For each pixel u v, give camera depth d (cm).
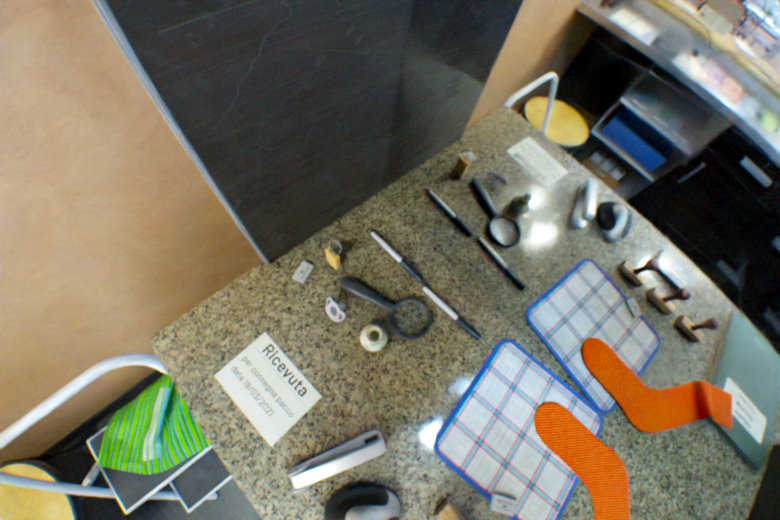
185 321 48.5
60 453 78.6
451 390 49.2
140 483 63.0
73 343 65.7
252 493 39.5
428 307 55.1
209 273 87.2
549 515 42.1
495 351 52.8
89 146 40.2
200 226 70.2
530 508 42.4
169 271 73.7
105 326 70.3
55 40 28.7
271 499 39.5
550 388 51.0
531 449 46.3
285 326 50.4
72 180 41.6
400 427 45.9
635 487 45.1
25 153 34.2
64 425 87.0
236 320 49.7
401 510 40.9
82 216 46.9
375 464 43.2
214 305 50.3
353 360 49.4
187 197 61.1
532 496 43.2
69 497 58.8
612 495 44.0
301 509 39.4
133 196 51.7
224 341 48.0
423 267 58.5
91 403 90.4
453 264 59.6
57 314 56.5
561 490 43.9
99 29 31.3
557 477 44.7
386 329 52.4
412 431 45.8
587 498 43.8
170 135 48.6
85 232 49.3
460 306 55.9
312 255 56.7
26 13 24.8
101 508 89.2
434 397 48.4
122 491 61.5
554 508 42.6
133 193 51.2
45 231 43.5
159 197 56.0
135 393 107.1
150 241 62.2
